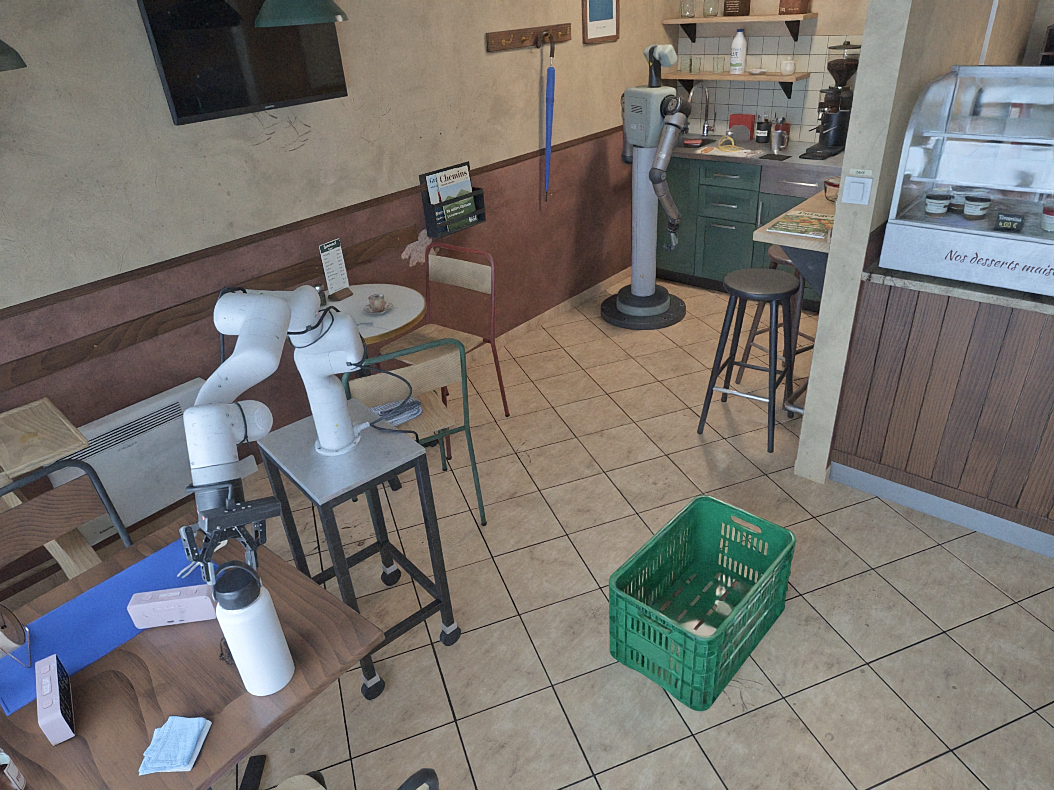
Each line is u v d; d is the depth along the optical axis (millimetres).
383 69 3027
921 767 1838
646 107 3765
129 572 1578
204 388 1295
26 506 1786
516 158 3803
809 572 2459
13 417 2175
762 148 4322
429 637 2313
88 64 2214
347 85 2919
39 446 2016
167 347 2657
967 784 1793
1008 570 2412
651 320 4260
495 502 2905
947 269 2264
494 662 2208
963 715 1958
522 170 3873
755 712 2004
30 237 2228
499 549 2655
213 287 2727
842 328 2543
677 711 2025
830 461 2855
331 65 2758
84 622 1455
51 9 2104
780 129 4329
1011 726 1921
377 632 1387
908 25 2045
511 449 3231
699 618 2291
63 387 2423
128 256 2464
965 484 2532
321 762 1951
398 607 2432
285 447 1944
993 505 2490
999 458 2435
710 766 1875
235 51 2468
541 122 3883
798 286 2859
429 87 3239
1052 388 2221
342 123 2952
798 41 4195
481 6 3335
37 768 1177
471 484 3019
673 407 3465
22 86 2104
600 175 4435
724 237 4451
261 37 2522
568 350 4080
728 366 3343
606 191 4534
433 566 2112
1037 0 3408
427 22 3130
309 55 2678
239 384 1347
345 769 1929
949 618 2250
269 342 1341
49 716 1183
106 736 1221
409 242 3389
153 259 2530
